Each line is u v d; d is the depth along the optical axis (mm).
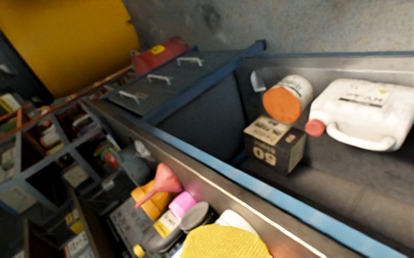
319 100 698
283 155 1005
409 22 716
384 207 912
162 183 646
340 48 914
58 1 1778
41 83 1854
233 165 1303
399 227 838
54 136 1939
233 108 1245
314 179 1127
